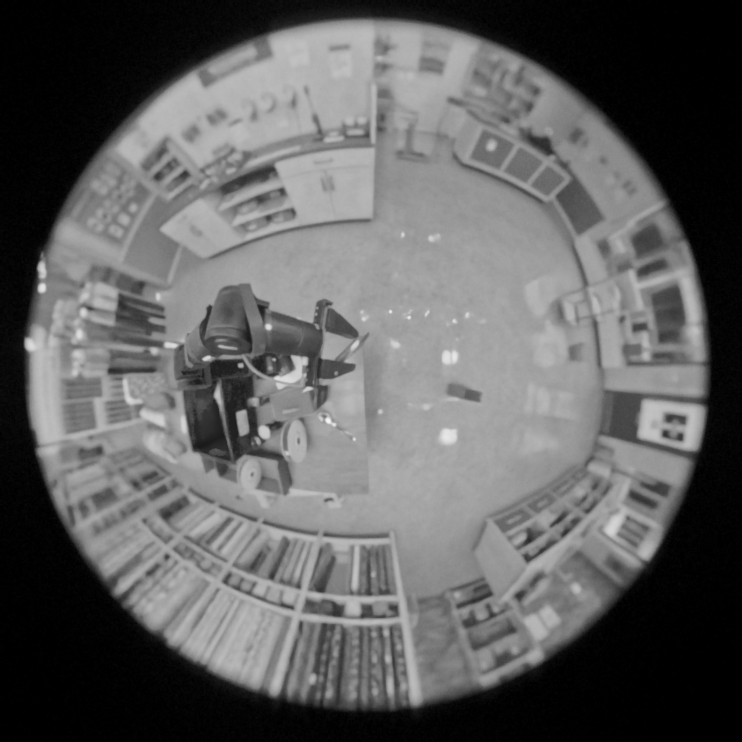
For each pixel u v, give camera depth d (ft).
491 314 4.707
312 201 3.499
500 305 4.718
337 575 4.397
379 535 4.499
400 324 4.693
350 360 2.106
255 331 0.499
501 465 4.566
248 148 1.740
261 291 4.728
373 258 4.749
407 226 4.790
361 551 3.692
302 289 4.724
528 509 3.811
